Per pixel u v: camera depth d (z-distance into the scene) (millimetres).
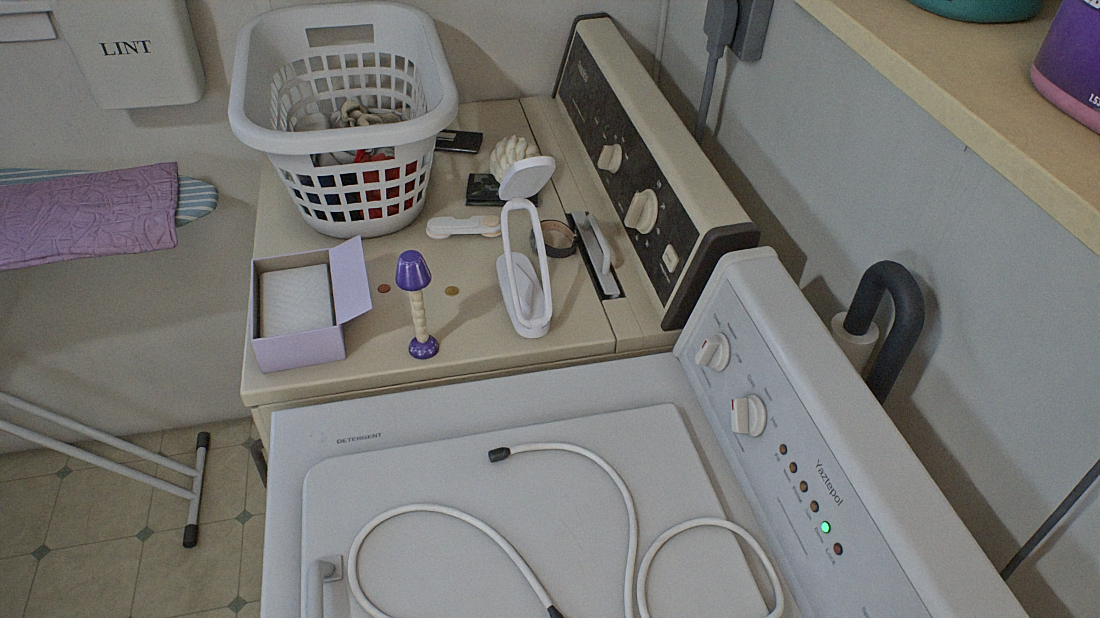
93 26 1245
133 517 1871
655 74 1653
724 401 947
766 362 870
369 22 1383
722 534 835
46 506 1887
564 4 1517
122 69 1302
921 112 866
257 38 1292
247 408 2081
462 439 920
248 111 1102
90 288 1713
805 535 792
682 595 782
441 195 1335
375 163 1109
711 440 958
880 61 525
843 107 1012
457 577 790
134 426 2031
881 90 930
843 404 788
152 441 2040
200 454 1984
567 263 1207
